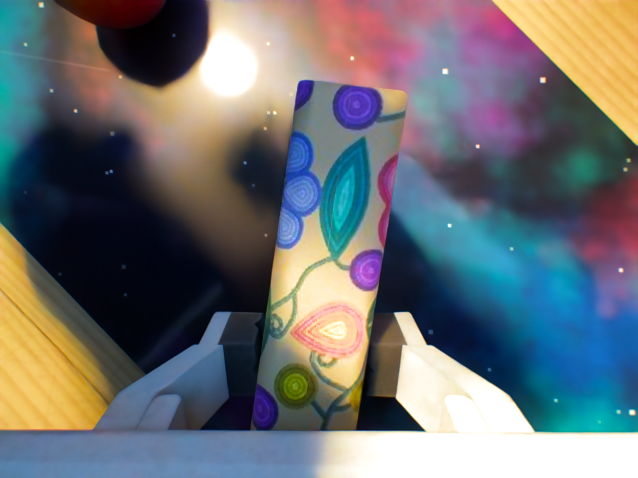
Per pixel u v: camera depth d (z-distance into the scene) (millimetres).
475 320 171
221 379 84
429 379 75
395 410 176
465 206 169
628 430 169
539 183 167
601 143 164
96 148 181
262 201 176
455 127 168
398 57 169
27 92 182
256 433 51
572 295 168
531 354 170
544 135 166
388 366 85
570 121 165
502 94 166
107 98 179
